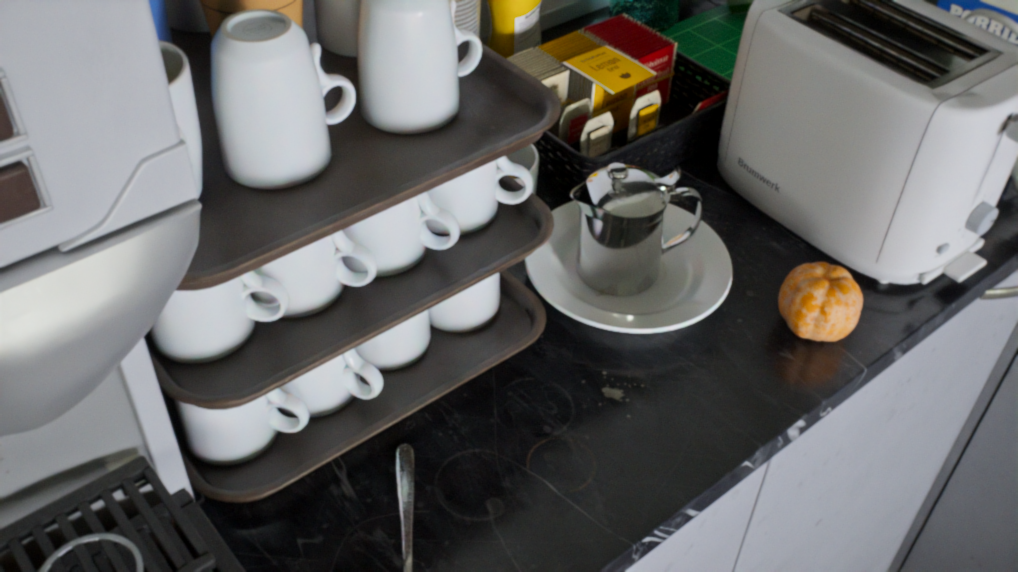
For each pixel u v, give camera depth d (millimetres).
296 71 602
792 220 941
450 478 735
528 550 692
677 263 904
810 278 828
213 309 642
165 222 350
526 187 772
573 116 987
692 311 840
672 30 1246
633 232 823
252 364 666
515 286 865
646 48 1063
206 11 685
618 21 1102
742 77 933
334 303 712
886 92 804
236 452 723
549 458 751
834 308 814
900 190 835
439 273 739
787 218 945
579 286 877
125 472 605
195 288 572
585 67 1018
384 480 732
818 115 863
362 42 663
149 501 658
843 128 847
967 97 792
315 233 590
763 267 922
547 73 1014
